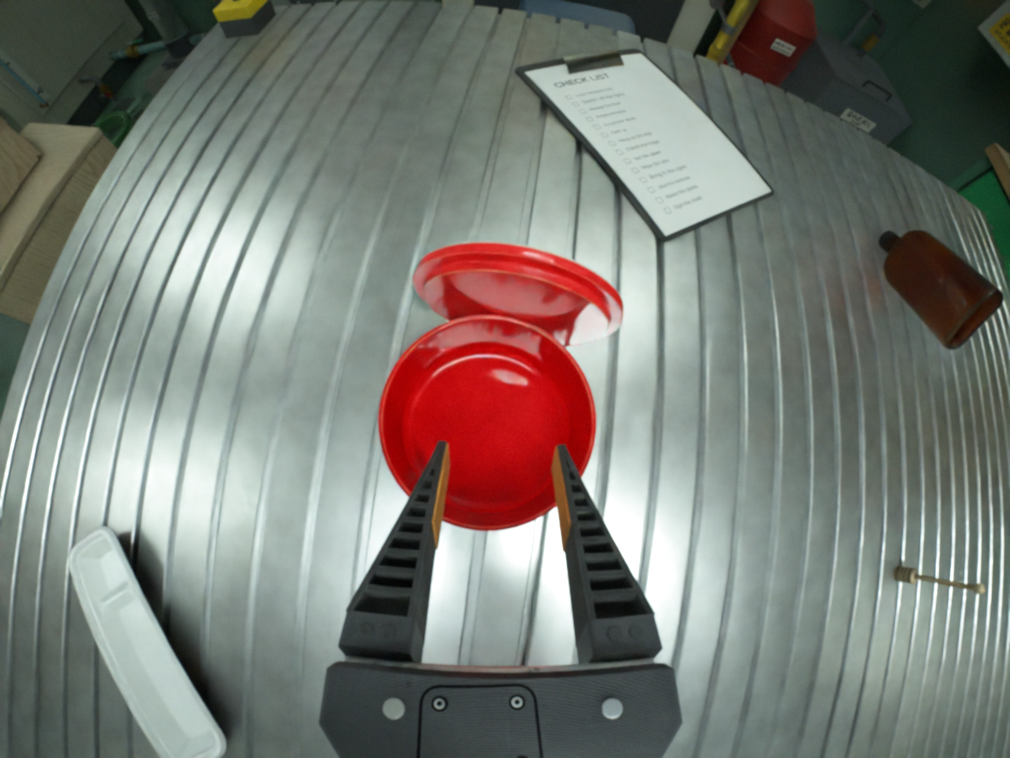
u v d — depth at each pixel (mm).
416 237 354
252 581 269
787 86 1353
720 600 302
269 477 300
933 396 390
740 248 395
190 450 284
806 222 424
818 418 356
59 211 551
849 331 390
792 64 1165
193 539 266
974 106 819
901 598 316
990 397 412
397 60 418
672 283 371
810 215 429
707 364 355
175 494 274
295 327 322
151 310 308
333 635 264
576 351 343
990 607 323
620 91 434
